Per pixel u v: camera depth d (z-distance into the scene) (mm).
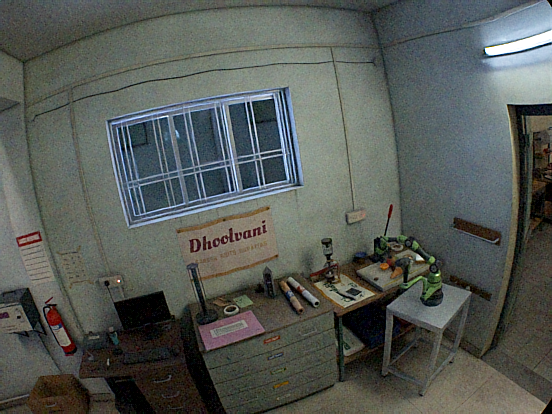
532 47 1087
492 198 1759
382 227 2855
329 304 2069
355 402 2019
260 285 2408
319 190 2571
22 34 1241
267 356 1941
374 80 2559
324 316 2019
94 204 2039
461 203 2102
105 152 2004
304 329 1988
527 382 1474
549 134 3723
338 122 2517
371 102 2585
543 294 2231
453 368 1959
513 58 1216
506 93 1369
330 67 2409
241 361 1887
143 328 2266
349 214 2660
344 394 2144
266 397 2023
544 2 984
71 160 1926
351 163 2612
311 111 2427
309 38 2308
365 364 2440
